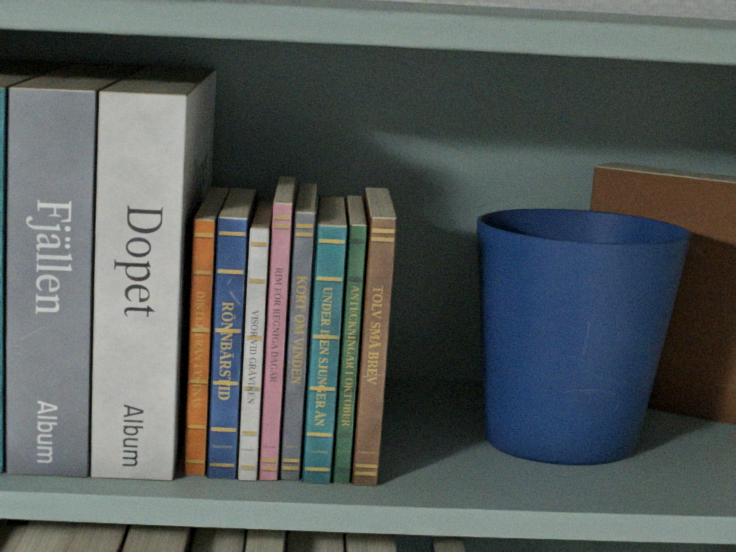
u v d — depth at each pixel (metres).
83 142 0.841
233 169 1.109
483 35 0.793
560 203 1.123
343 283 0.874
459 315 1.142
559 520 0.878
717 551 1.199
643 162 1.117
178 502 0.868
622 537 0.882
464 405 1.088
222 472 0.901
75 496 0.865
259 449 0.926
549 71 1.097
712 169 1.120
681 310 1.073
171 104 0.838
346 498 0.882
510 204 1.122
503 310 0.949
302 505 0.870
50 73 0.944
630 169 1.074
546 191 1.120
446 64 1.094
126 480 0.892
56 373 0.875
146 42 1.083
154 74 0.977
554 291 0.922
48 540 0.957
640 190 1.072
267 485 0.897
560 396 0.945
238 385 0.888
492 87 1.099
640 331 0.938
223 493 0.879
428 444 0.992
